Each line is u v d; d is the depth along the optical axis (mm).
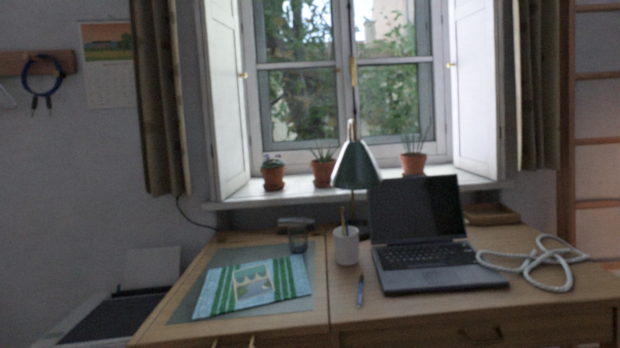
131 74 1107
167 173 1042
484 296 699
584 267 794
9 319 1143
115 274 1155
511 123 1210
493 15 1121
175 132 1010
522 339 702
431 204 971
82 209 1132
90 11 1088
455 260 829
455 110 1407
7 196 1114
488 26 1149
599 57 1214
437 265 808
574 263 814
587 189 1248
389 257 864
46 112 1102
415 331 685
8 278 1133
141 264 1094
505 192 1227
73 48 1093
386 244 942
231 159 1222
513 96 1203
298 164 1506
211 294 758
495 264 827
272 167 1239
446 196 977
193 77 1124
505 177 1170
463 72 1335
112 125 1118
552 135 1072
